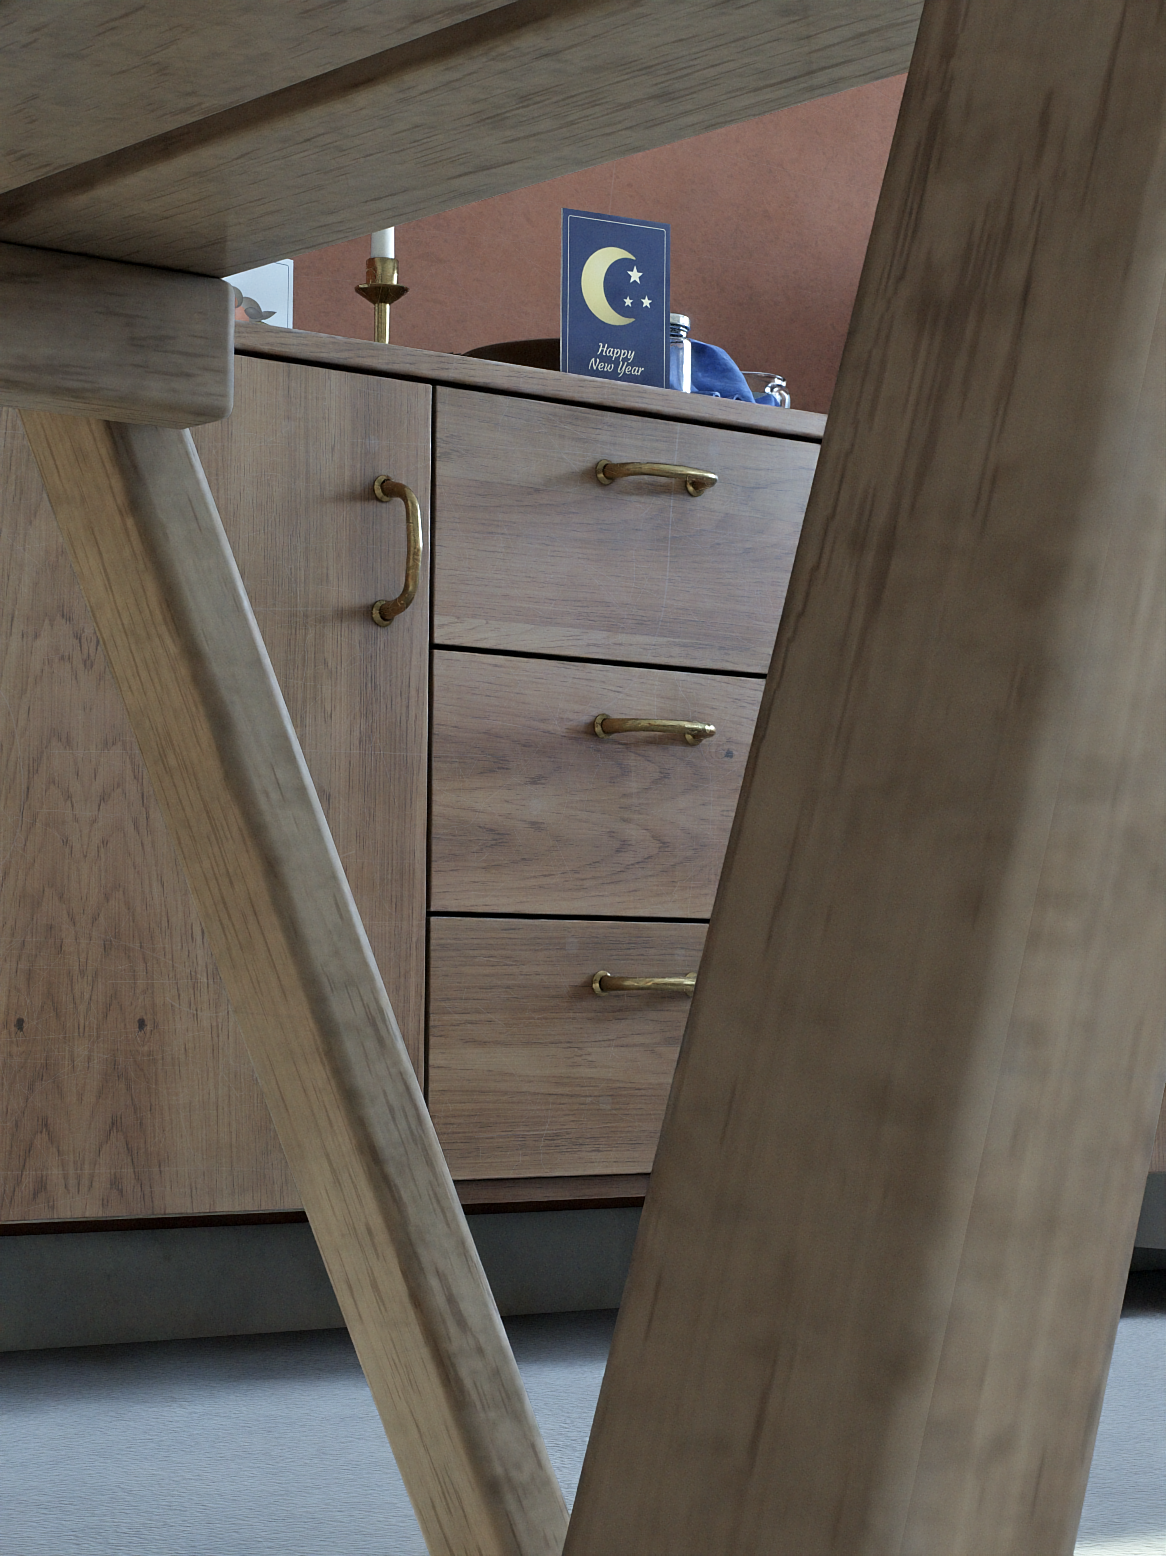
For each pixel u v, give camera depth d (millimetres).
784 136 3398
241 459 2417
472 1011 2526
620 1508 221
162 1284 2840
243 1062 2392
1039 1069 211
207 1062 2372
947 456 233
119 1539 1813
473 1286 637
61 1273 2777
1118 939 216
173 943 2359
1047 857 213
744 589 2727
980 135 243
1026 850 214
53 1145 2289
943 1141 210
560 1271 3118
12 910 2278
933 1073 213
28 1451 2154
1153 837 219
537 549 2590
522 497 2583
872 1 422
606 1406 226
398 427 2509
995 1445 206
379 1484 2022
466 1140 2516
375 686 2483
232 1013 2388
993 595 224
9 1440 2205
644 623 2656
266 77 459
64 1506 1927
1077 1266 212
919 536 232
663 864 2656
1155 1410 2413
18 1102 2273
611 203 3245
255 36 439
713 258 3327
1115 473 220
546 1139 2566
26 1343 2753
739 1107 226
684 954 2666
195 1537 1821
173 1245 2852
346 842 2459
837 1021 221
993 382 232
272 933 618
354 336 3038
